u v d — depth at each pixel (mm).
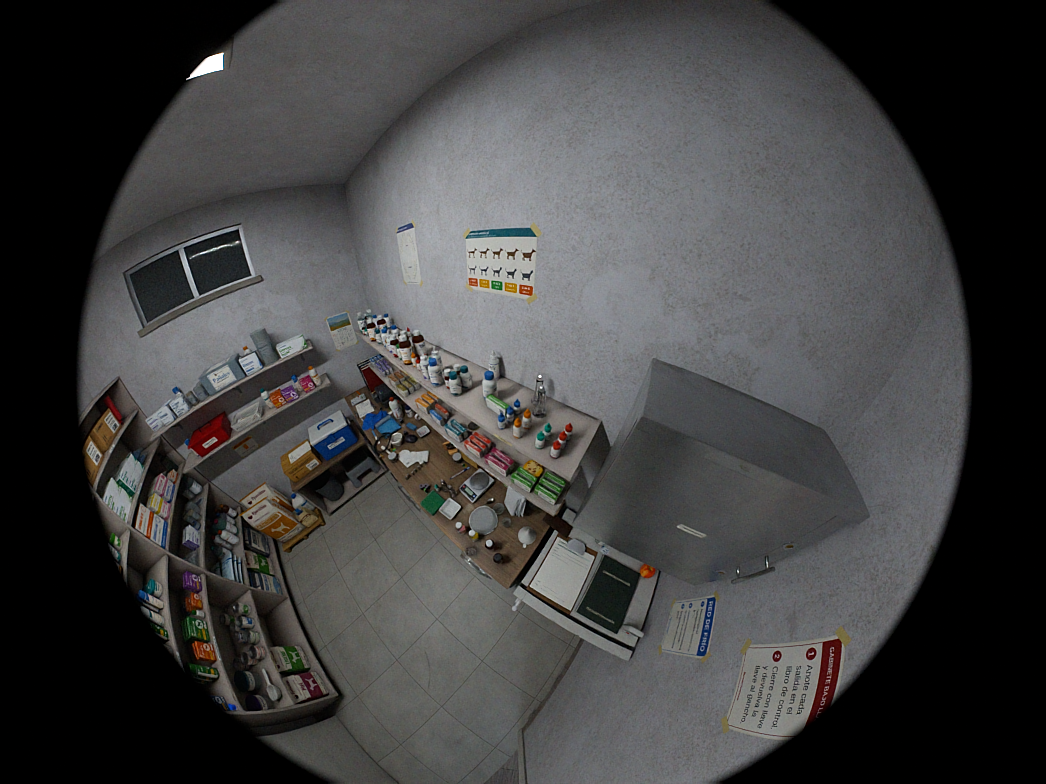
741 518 245
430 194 604
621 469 381
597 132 276
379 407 1568
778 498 189
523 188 434
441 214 625
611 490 429
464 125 396
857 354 143
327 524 1332
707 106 141
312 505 1342
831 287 153
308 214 869
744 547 256
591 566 754
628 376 526
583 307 514
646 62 135
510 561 769
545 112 294
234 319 698
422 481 1080
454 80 309
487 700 508
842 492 112
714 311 331
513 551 809
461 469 1175
